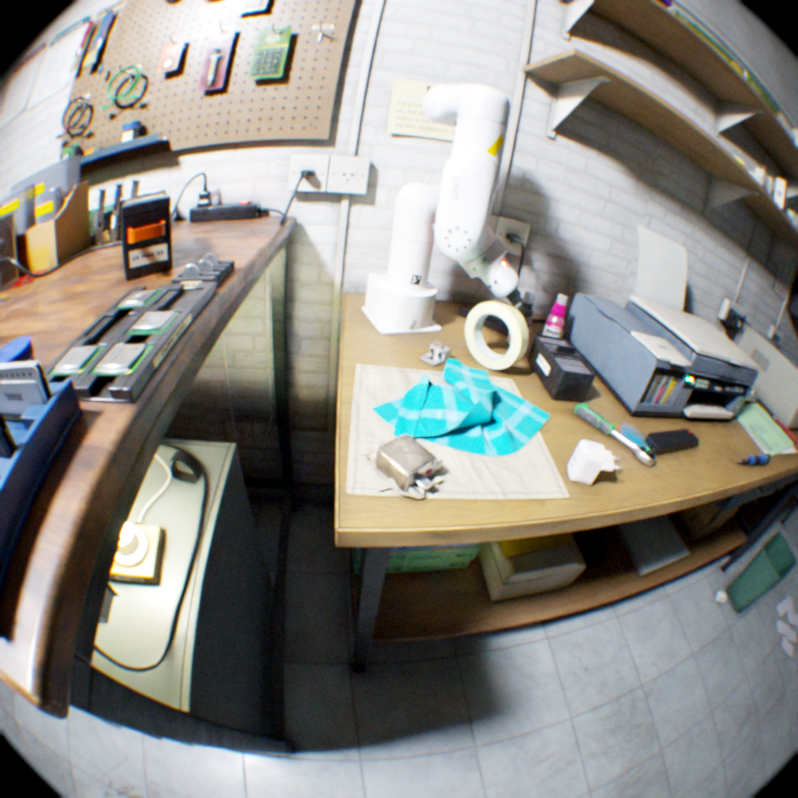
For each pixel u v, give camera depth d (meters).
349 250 0.812
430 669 0.850
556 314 0.713
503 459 0.460
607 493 0.431
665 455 0.515
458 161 0.436
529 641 0.937
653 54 0.472
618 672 0.820
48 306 0.272
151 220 0.317
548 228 0.825
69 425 0.144
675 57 0.427
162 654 0.297
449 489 0.408
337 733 0.654
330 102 0.579
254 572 0.730
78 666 0.083
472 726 0.705
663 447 0.503
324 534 1.182
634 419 0.591
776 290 0.965
